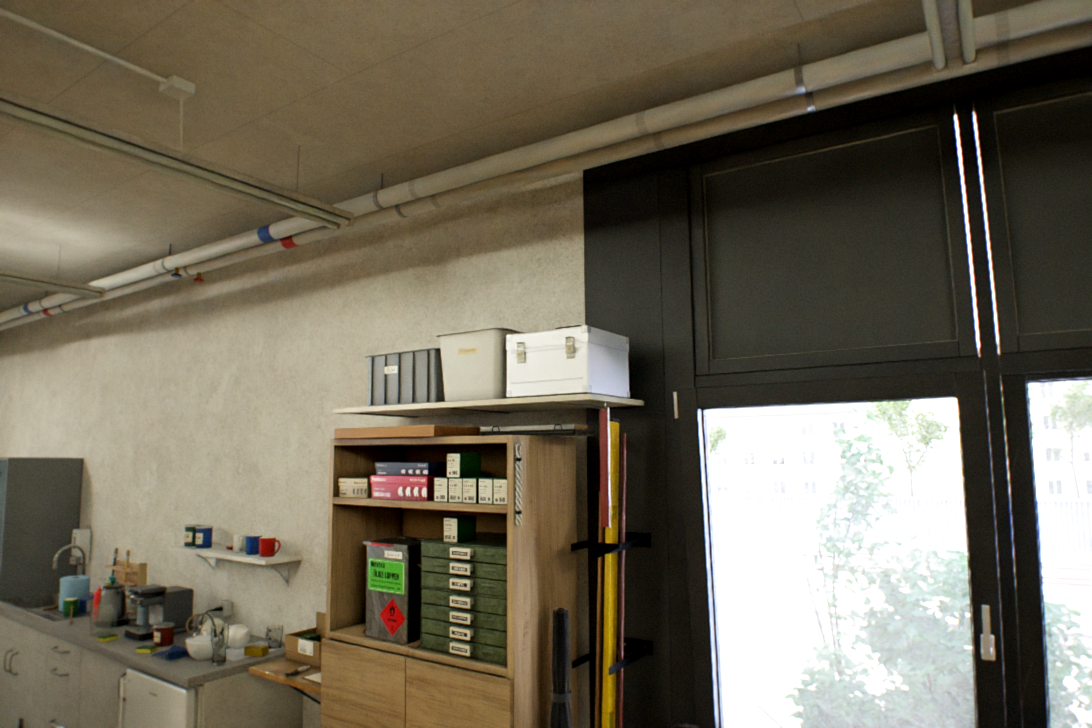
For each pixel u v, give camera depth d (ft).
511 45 6.537
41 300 15.452
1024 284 6.489
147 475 14.726
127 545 14.936
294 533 11.802
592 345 7.546
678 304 8.325
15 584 15.046
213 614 12.899
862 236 7.366
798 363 7.521
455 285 10.329
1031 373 6.337
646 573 8.197
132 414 15.353
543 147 7.887
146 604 11.782
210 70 6.861
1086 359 6.067
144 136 8.267
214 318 13.851
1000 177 6.609
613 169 9.019
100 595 13.152
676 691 7.840
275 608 11.896
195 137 8.335
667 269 8.451
